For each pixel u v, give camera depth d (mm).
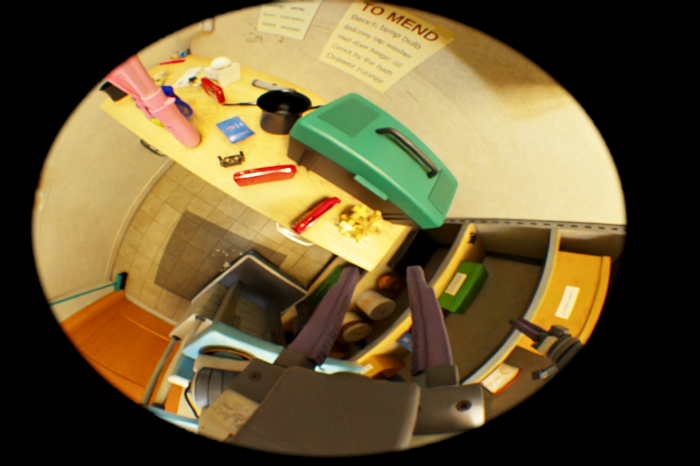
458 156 321
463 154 303
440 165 283
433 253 905
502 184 290
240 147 289
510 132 149
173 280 871
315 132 193
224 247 1018
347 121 201
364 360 413
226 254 1026
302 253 1219
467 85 114
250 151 298
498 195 333
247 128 271
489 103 123
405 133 244
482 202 411
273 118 229
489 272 565
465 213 530
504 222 377
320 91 309
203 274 967
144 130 176
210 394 66
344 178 299
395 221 381
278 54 167
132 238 717
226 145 276
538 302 149
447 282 501
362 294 797
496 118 145
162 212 819
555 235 187
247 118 279
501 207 361
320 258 1271
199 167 263
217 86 175
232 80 222
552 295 135
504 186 289
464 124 216
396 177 240
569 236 168
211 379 97
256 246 1098
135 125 155
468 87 118
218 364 158
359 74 203
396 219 368
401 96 232
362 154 216
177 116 131
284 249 1170
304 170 345
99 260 448
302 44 125
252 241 1086
